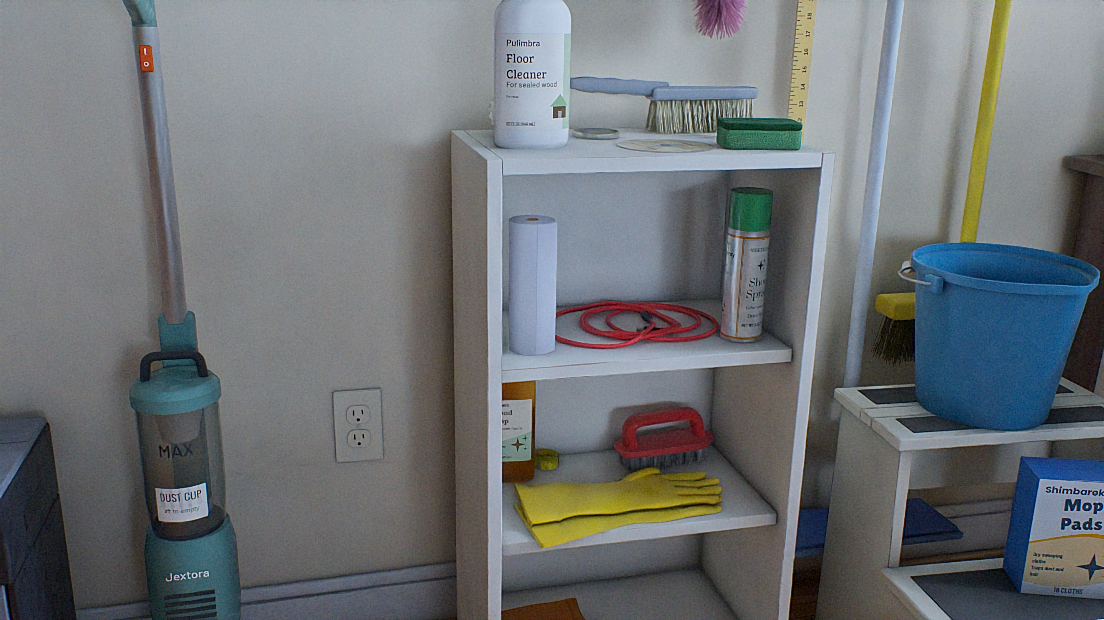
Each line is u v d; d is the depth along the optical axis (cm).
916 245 160.7
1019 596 131.3
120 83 124.8
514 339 123.9
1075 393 147.8
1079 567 130.2
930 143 155.8
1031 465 130.5
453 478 152.4
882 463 137.3
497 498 120.8
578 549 157.1
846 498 148.1
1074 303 126.4
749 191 125.7
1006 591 132.4
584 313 137.4
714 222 146.2
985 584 133.8
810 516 165.6
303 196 134.3
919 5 148.4
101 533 141.2
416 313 143.1
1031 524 129.0
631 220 142.8
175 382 119.1
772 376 134.1
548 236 119.7
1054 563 130.3
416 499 151.9
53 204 127.0
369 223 137.6
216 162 130.3
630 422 144.6
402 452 149.0
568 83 117.5
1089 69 158.8
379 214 137.5
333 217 136.1
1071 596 131.5
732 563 151.1
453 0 131.6
